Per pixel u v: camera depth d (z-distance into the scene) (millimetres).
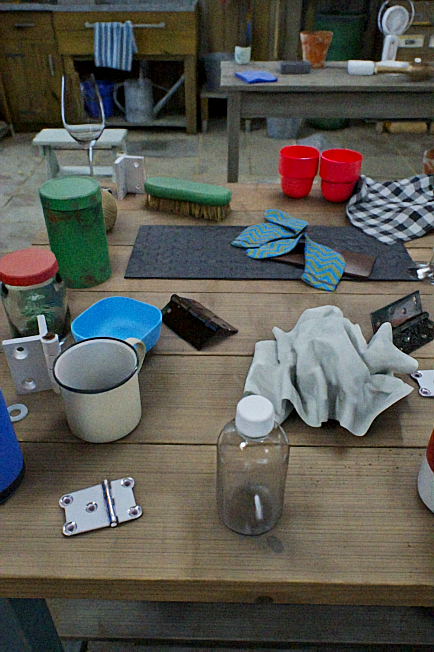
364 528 485
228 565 457
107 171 2420
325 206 1064
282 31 4153
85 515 492
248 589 454
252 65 2219
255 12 4081
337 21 3744
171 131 4190
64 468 540
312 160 1033
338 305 778
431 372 653
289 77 2030
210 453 556
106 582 452
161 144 3919
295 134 4043
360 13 3934
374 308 771
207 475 533
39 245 931
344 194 1054
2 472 491
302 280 835
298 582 446
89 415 539
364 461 547
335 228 974
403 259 880
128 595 464
